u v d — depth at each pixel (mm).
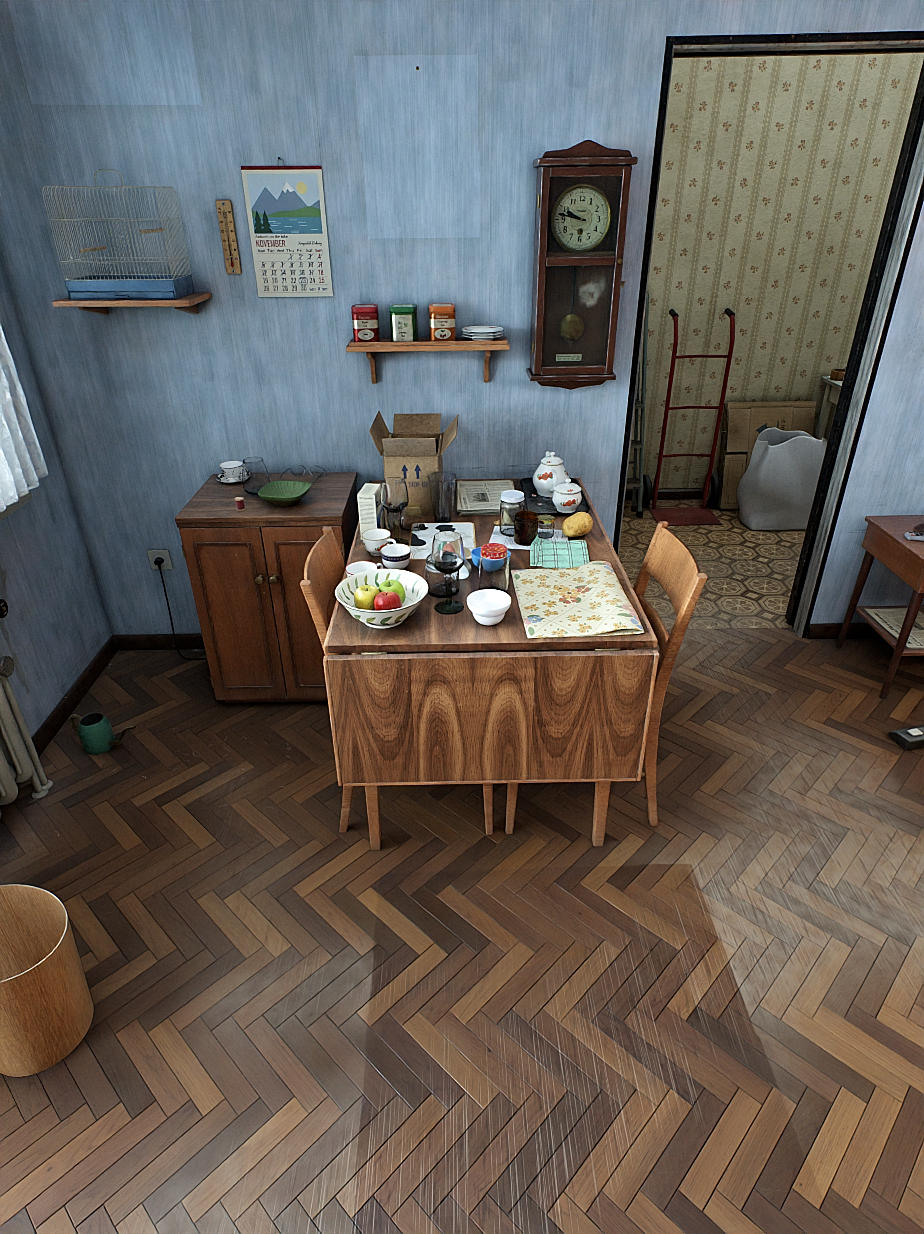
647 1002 1761
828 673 2965
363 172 2319
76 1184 1452
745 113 3695
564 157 2198
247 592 2533
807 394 4388
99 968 1854
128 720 2738
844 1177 1450
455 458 2781
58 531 2736
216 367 2604
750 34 2167
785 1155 1483
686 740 2606
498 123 2262
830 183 3852
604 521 2919
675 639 1918
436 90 2219
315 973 1834
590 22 2146
